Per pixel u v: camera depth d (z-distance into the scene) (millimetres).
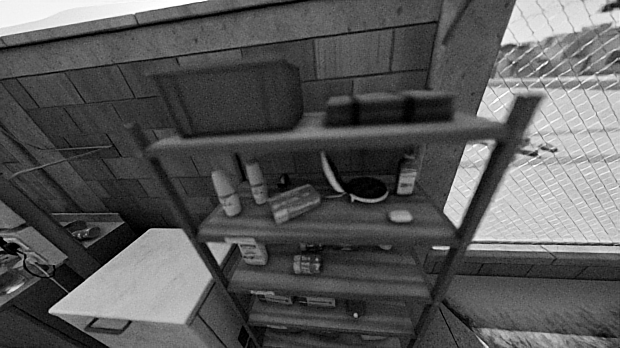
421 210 665
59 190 1383
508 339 1174
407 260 861
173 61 941
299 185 913
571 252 1386
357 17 783
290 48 862
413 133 392
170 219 1578
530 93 339
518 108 354
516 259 1404
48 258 908
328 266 869
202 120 496
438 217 625
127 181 1401
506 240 1416
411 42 808
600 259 1324
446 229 574
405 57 837
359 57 853
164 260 1033
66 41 944
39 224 898
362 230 602
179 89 459
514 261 1416
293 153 1147
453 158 1054
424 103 436
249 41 865
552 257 1365
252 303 1074
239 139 466
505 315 1287
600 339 1136
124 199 1507
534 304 1330
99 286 921
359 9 769
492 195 445
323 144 424
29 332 1020
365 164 1128
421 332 836
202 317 839
